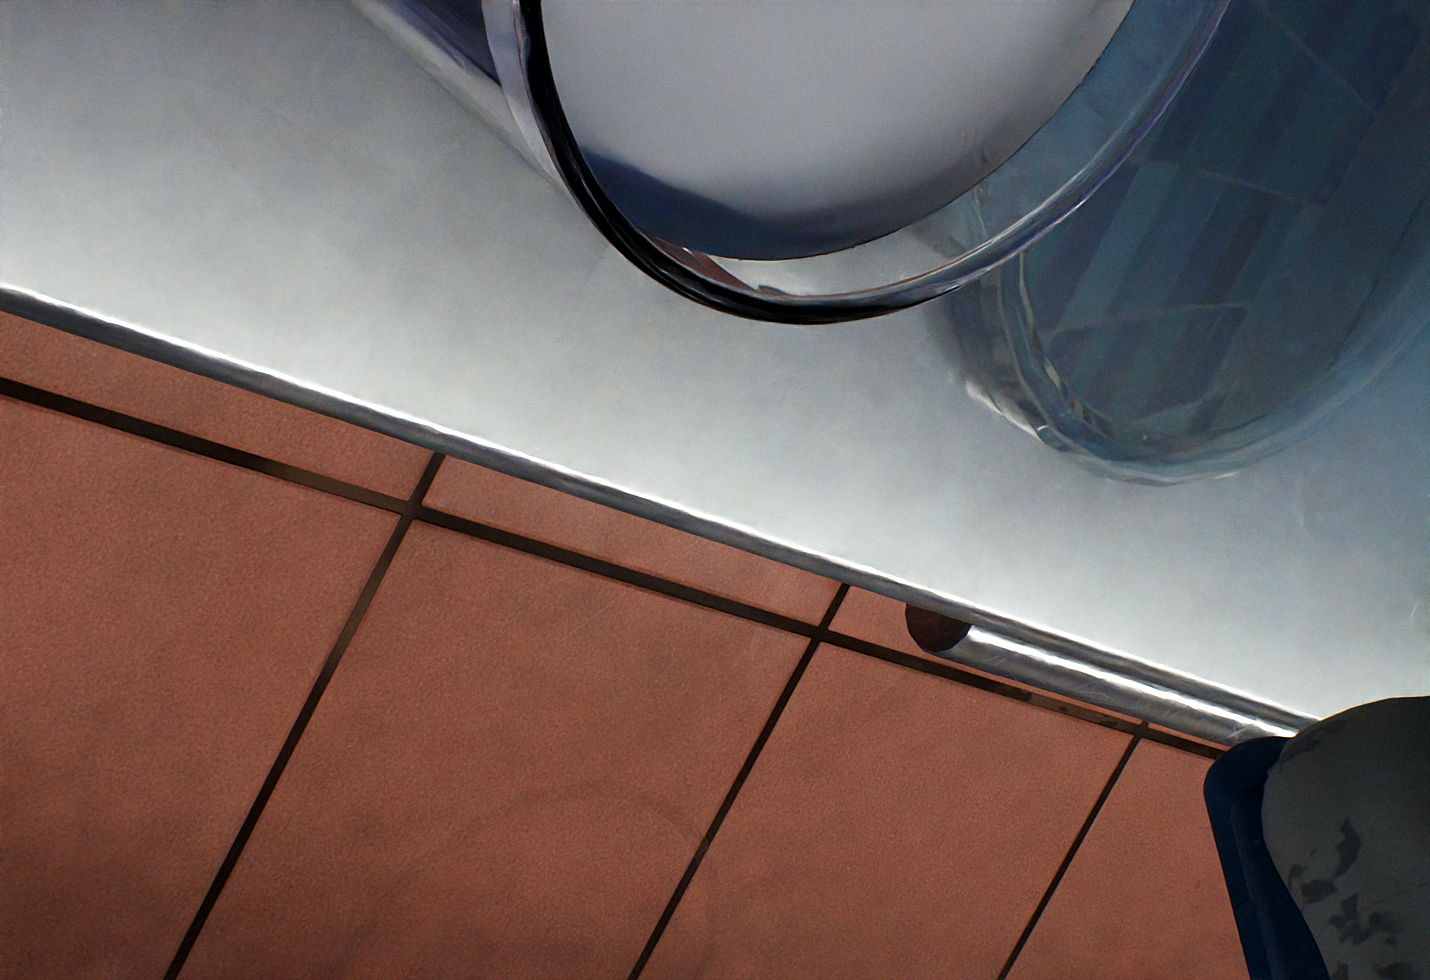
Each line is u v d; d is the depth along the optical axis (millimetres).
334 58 329
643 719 1726
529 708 1672
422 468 1557
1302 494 457
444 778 1658
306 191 334
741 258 246
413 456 1551
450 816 1673
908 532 412
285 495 1515
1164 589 448
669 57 236
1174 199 414
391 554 1570
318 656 1571
